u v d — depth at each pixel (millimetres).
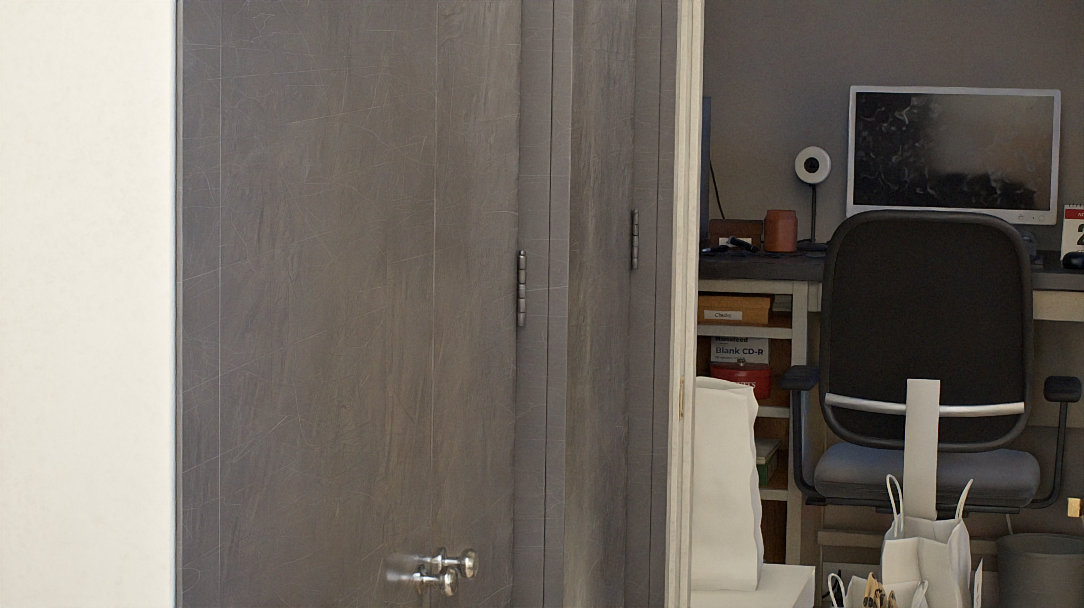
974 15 6198
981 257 5122
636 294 3331
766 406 5738
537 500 2652
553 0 2596
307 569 1735
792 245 5940
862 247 5172
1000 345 5195
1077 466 6256
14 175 1476
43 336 1483
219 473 1544
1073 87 6165
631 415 3349
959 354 5213
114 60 1456
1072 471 6260
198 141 1483
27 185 1475
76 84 1462
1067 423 6150
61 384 1483
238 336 1569
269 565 1649
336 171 1768
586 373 3036
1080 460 6253
